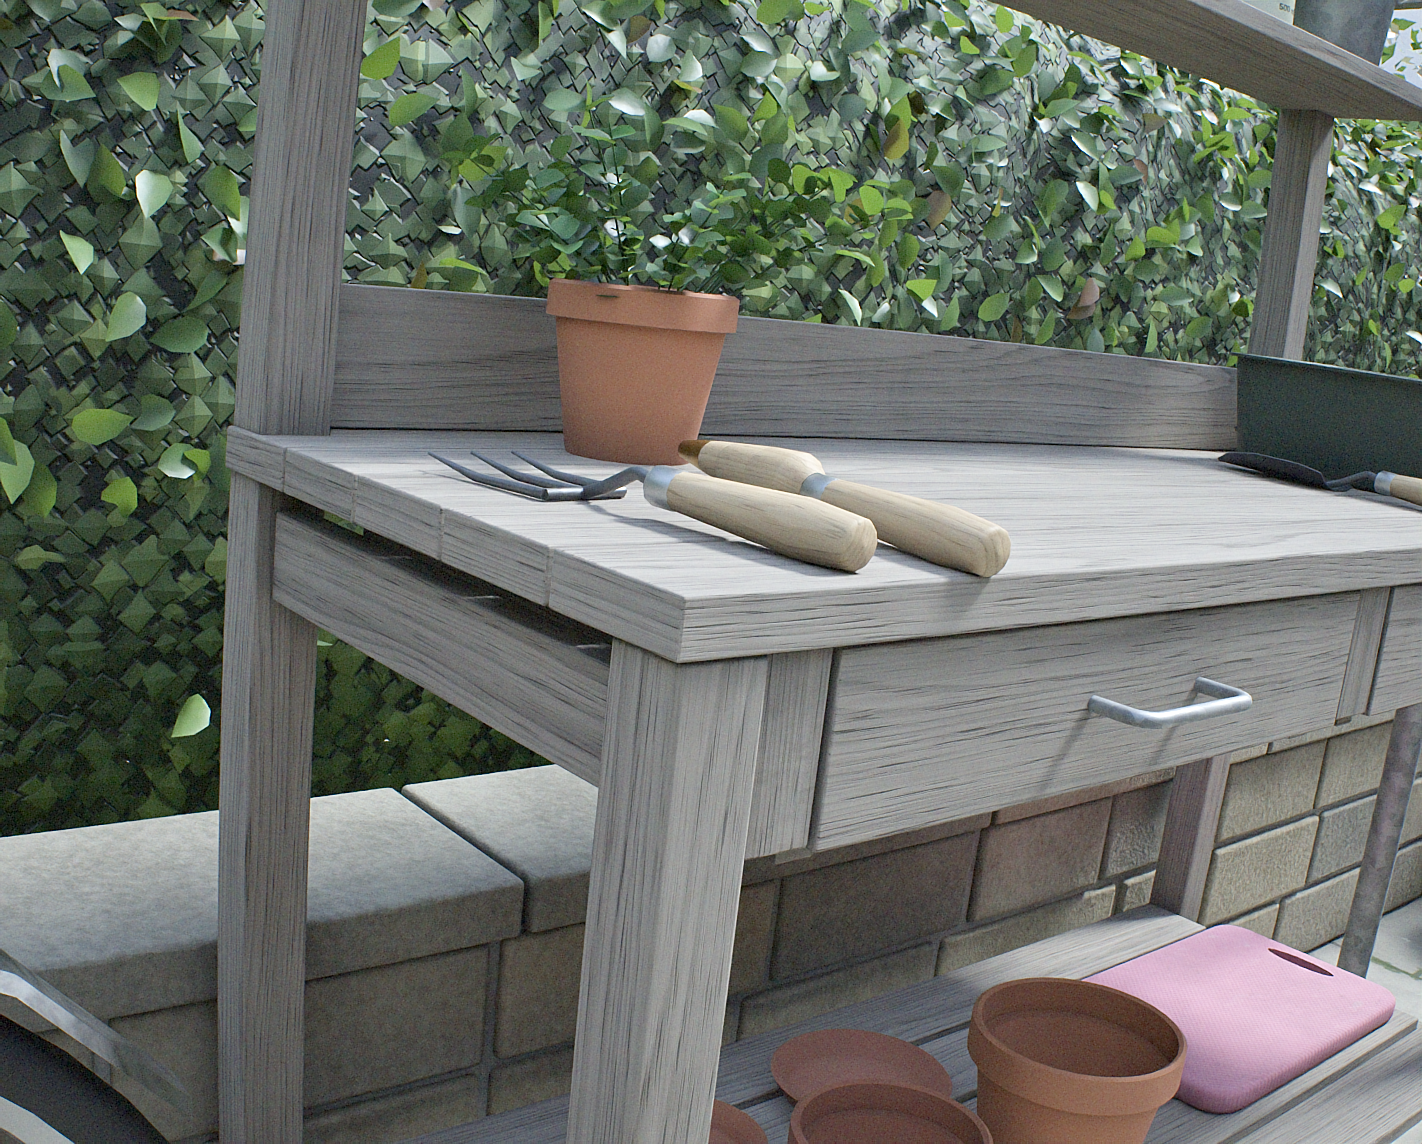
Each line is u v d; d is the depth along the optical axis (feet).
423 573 2.672
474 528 2.360
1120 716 2.603
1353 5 4.903
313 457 2.828
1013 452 4.508
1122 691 2.724
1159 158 8.625
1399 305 10.789
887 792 2.348
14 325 4.540
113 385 4.877
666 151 6.334
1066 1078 3.617
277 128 2.956
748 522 2.323
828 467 3.564
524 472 2.930
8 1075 2.050
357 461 2.830
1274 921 7.319
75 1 4.663
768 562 2.260
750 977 4.823
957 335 7.636
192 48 4.847
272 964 3.346
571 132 5.999
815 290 6.831
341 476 2.725
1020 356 4.723
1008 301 7.853
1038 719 2.569
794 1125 3.417
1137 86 8.562
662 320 3.095
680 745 2.027
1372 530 3.624
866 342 4.267
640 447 3.209
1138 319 8.554
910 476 3.573
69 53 4.539
